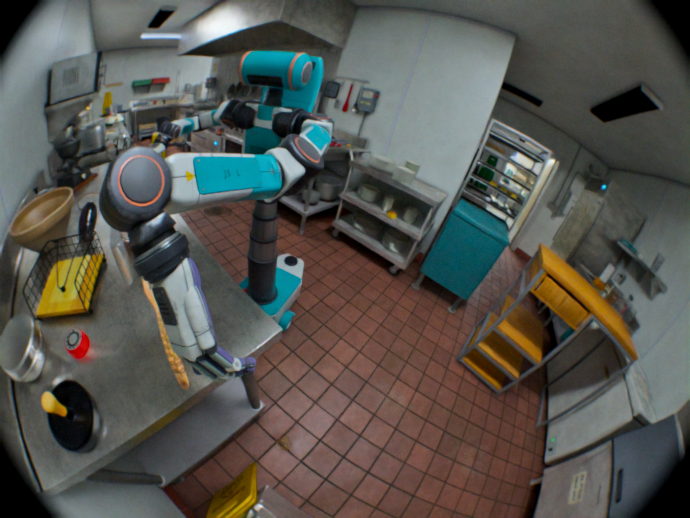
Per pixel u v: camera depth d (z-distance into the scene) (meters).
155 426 0.198
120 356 0.242
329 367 1.239
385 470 0.785
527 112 2.686
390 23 1.510
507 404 1.180
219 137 2.426
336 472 0.745
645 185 1.011
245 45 2.380
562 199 2.852
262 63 0.506
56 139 0.545
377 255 2.335
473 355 1.461
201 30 1.717
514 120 2.903
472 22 1.112
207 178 0.207
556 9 0.376
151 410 0.207
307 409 0.997
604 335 0.910
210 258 0.510
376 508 0.601
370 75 1.903
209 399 0.688
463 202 1.855
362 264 2.141
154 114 4.016
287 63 0.501
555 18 0.461
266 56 0.499
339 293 1.761
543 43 0.822
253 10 1.231
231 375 0.208
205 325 0.179
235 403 0.718
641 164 0.958
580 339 1.200
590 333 1.100
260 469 0.669
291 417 0.939
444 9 1.123
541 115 2.452
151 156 0.141
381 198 2.271
